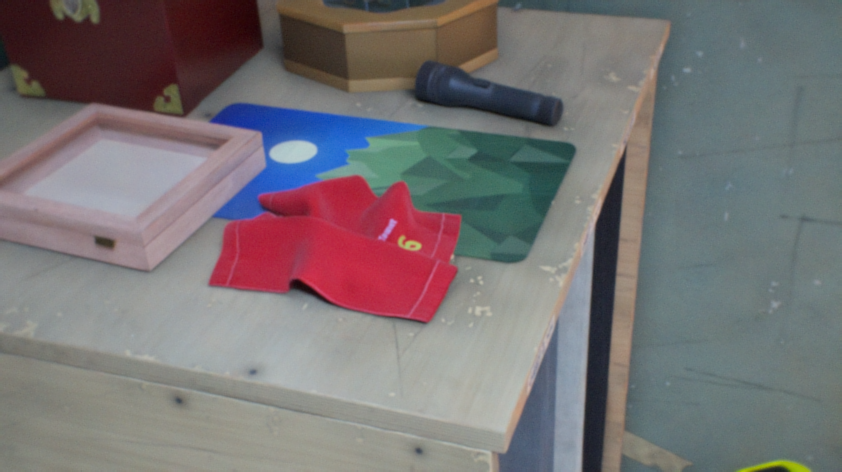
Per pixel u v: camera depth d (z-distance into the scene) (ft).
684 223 5.085
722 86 4.657
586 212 3.206
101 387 2.804
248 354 2.691
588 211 3.212
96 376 2.786
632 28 4.404
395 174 3.431
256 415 2.668
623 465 6.074
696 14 4.523
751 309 5.229
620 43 4.279
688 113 4.774
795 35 4.442
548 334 2.770
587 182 3.359
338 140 3.646
